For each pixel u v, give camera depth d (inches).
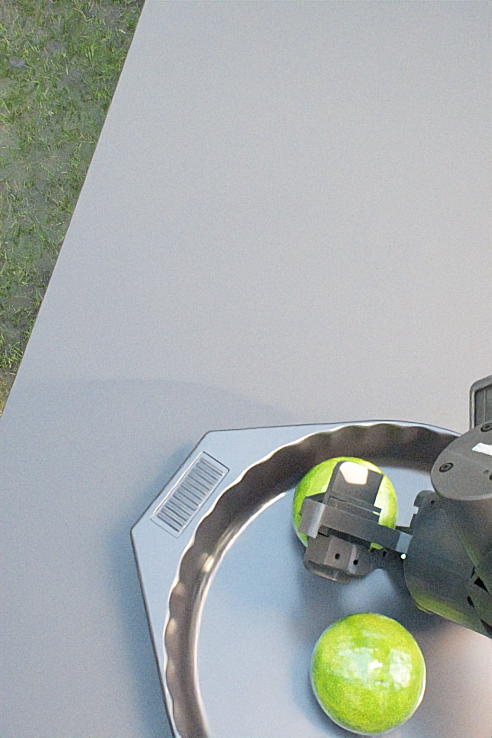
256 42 33.00
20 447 27.68
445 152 31.33
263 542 26.43
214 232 30.29
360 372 28.50
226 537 26.39
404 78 32.42
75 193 68.90
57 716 25.00
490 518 17.16
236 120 31.84
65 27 74.30
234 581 26.04
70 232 30.30
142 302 29.38
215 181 30.98
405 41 32.97
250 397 28.22
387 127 31.71
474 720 24.75
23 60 72.99
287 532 26.53
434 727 24.69
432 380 28.39
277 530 26.55
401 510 26.75
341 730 24.66
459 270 29.74
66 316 29.22
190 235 30.25
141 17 33.39
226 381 28.41
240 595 25.90
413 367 28.55
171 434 27.80
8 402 28.19
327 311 29.25
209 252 30.02
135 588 26.17
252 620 25.66
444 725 24.71
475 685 25.06
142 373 28.51
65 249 30.07
